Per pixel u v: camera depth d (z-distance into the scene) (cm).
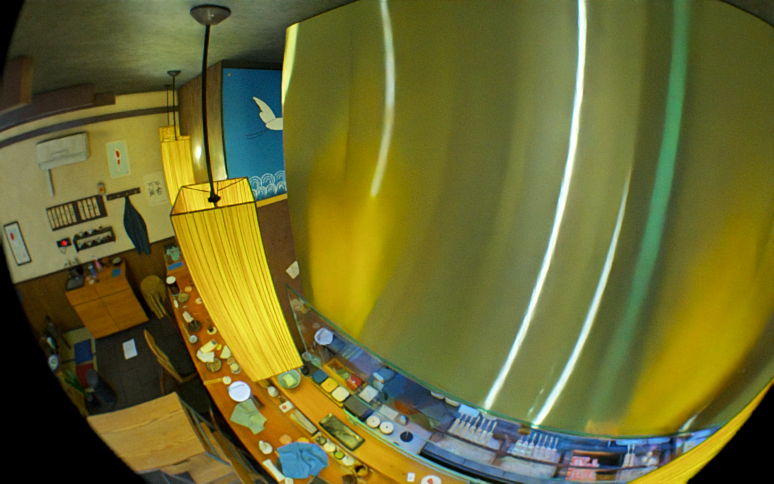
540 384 30.3
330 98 46.1
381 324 50.3
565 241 27.1
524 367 31.9
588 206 25.1
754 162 10.5
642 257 21.3
